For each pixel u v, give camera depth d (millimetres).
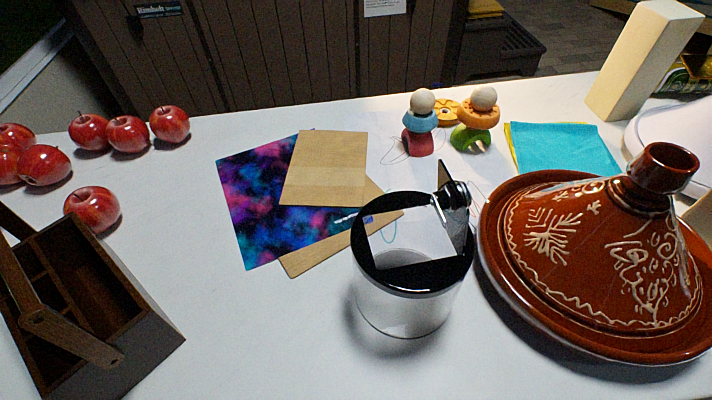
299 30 1634
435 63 1852
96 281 517
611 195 388
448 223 395
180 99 1814
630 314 388
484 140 676
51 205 637
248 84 1802
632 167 364
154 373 434
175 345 447
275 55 1707
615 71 681
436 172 648
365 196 610
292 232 565
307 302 488
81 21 1488
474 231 555
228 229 581
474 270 509
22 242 459
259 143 730
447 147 693
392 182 636
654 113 653
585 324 400
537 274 430
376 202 426
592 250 395
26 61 1594
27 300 289
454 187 335
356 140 712
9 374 441
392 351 439
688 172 330
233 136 750
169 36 1579
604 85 711
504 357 428
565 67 2272
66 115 1760
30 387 430
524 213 478
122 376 400
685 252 397
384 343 446
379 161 675
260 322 472
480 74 2263
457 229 364
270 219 585
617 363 384
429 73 1892
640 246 375
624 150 664
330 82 1856
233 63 1710
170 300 499
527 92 810
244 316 478
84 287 497
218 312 484
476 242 541
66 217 485
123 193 649
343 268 521
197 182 660
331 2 1562
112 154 728
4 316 390
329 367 429
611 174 607
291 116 789
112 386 395
